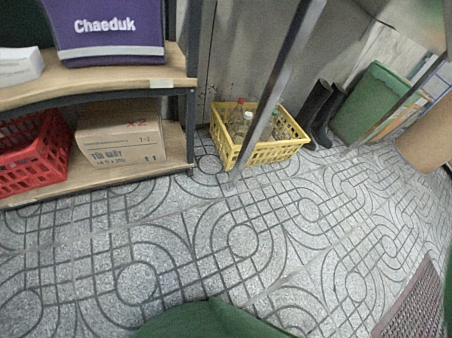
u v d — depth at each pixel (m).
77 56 0.246
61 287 0.356
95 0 0.187
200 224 0.584
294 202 0.748
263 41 0.611
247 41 0.589
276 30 0.588
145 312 0.393
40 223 0.429
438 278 0.659
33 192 0.395
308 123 0.993
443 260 0.760
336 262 0.617
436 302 0.564
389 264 0.664
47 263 0.375
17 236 0.372
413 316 0.515
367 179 1.015
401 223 0.853
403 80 0.742
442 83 1.665
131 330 0.357
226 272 0.511
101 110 0.454
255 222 0.642
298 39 0.227
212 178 0.716
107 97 0.294
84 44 0.238
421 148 1.250
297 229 0.668
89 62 0.270
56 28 0.190
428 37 0.373
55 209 0.472
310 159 0.973
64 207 0.486
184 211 0.598
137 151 0.500
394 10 0.358
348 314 0.500
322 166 0.964
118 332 0.344
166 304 0.419
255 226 0.632
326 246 0.651
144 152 0.515
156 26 0.267
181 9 0.422
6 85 0.195
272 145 0.675
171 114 0.743
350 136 1.157
